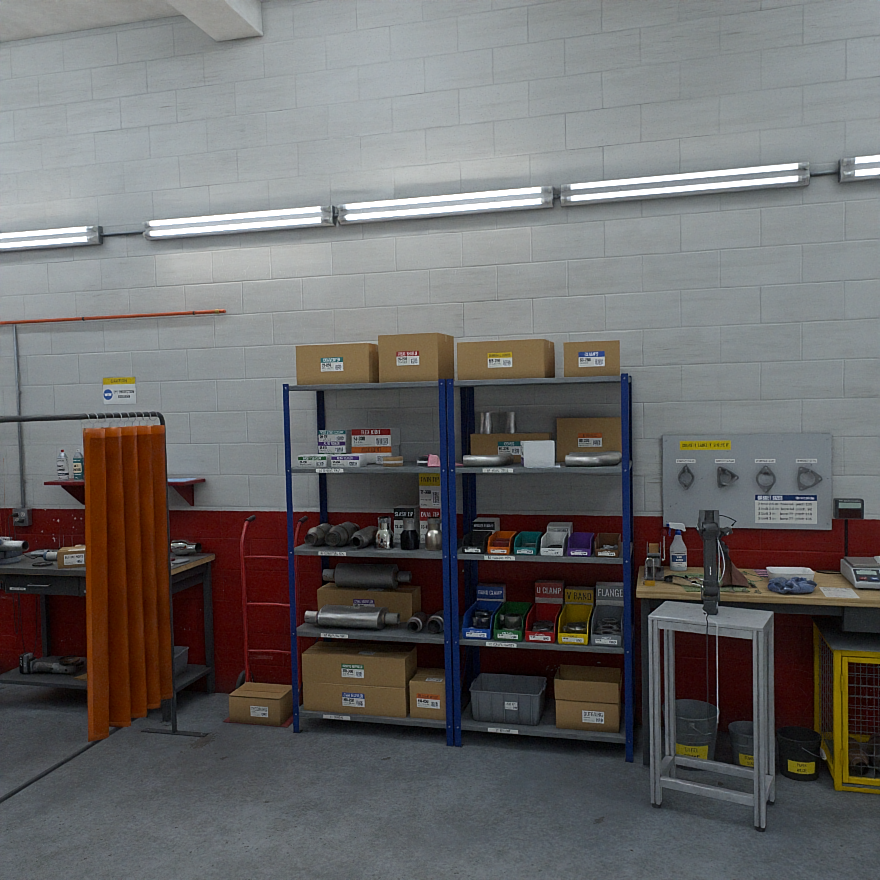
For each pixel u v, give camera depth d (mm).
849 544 4378
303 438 5144
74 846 3559
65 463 5389
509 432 4696
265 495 5232
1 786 4144
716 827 3586
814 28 4290
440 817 3719
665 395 4575
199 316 5282
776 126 4359
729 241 4448
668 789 3936
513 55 4687
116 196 5387
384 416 5001
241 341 5216
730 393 4488
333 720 4879
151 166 5311
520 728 4389
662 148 4510
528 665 4856
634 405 4621
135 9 5116
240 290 5199
